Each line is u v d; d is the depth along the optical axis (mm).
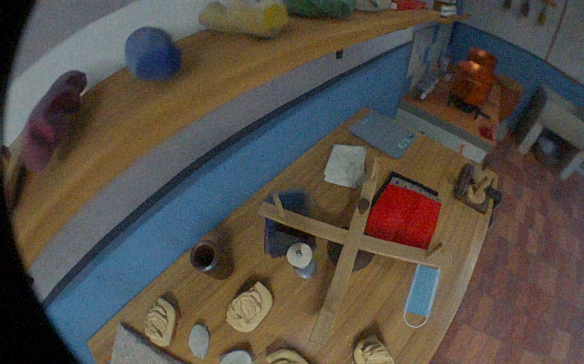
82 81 120
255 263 450
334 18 289
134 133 102
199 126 364
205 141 390
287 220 465
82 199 74
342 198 598
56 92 69
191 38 244
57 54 94
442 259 401
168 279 375
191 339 271
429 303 387
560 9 1088
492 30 1767
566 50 1266
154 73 113
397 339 333
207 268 346
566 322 613
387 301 399
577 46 1144
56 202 54
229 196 518
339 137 779
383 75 961
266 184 620
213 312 346
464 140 1177
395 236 508
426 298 396
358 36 262
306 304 391
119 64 188
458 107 1290
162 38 121
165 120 119
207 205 463
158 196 334
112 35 159
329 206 578
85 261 189
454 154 739
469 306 916
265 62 171
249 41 205
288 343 323
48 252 108
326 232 450
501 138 1998
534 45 1519
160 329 255
